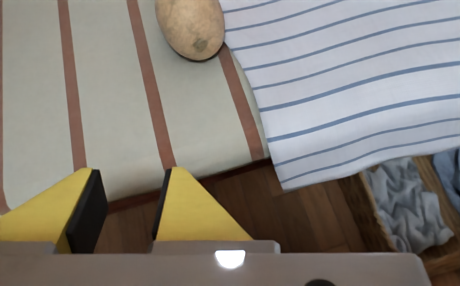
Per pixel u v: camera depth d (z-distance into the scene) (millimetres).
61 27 317
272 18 293
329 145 253
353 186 974
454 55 253
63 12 324
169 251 101
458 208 1063
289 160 256
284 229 1121
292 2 298
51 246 104
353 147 261
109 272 78
